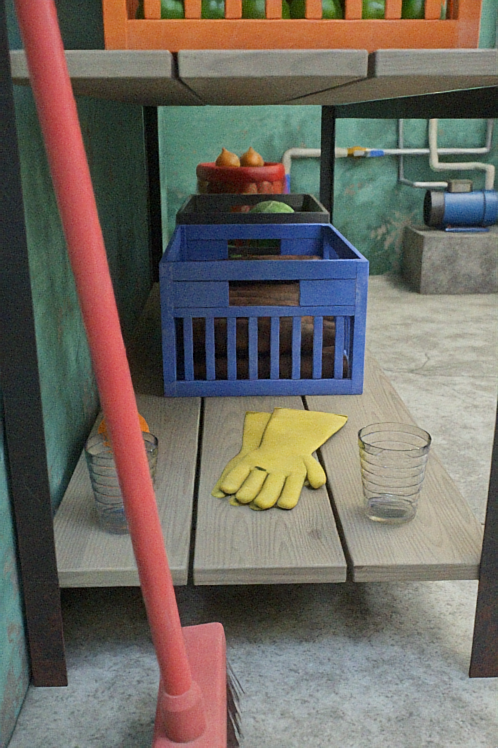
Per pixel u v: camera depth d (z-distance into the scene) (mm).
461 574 794
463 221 2637
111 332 505
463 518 876
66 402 1030
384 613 938
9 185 657
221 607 951
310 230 1611
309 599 966
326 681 826
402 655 865
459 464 1340
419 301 2529
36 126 884
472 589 985
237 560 795
